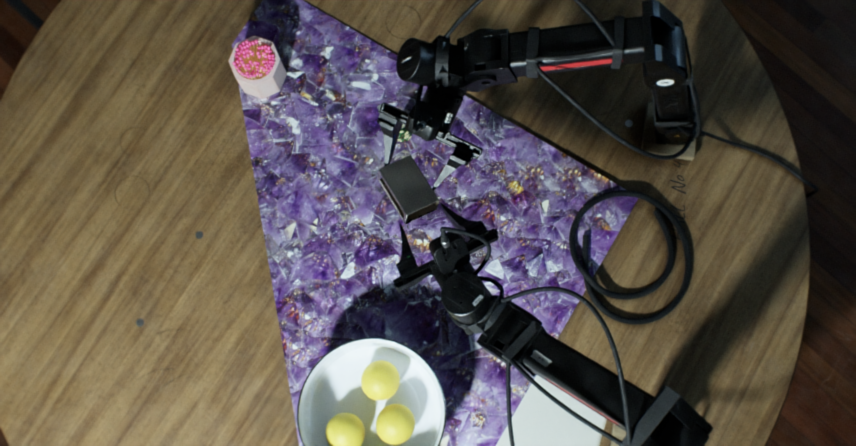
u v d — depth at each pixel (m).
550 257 1.586
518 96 1.653
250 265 1.584
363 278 1.580
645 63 1.196
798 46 2.453
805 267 1.593
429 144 1.628
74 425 1.526
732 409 1.542
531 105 1.650
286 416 1.532
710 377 1.552
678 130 1.496
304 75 1.656
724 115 1.650
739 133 1.643
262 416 1.532
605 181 1.614
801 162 2.388
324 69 1.658
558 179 1.615
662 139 1.603
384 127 1.364
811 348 2.289
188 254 1.587
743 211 1.613
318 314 1.567
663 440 1.134
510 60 1.251
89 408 1.532
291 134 1.633
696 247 1.599
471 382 1.543
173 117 1.638
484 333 1.252
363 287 1.576
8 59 2.453
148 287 1.575
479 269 1.254
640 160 1.631
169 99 1.645
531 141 1.629
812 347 2.289
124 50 1.664
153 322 1.562
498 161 1.622
